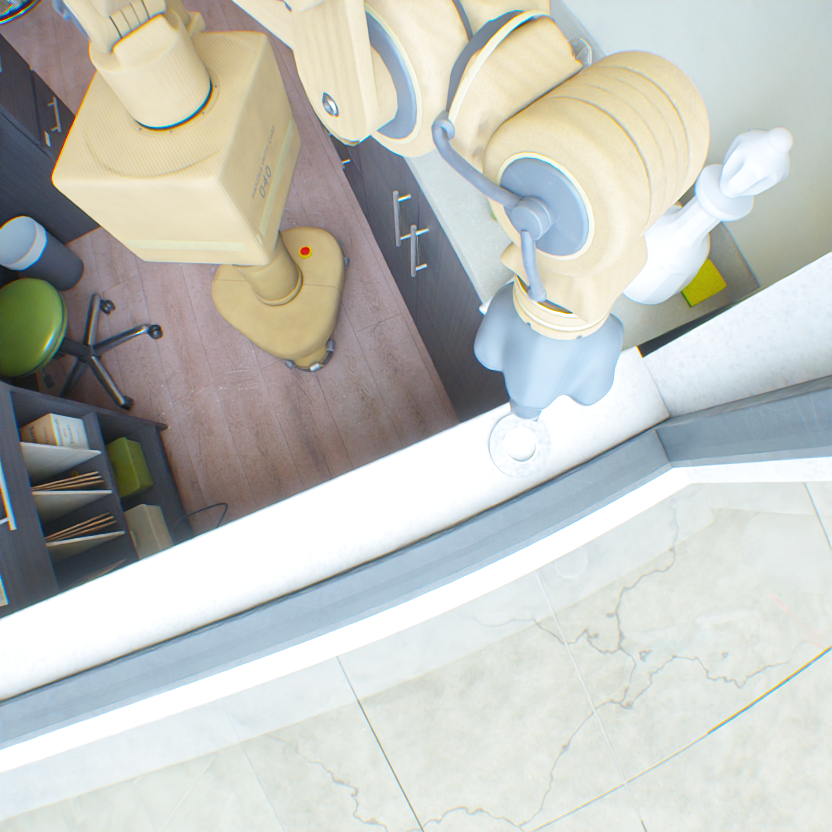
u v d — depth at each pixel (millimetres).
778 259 548
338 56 125
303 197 1657
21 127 1111
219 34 618
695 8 483
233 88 597
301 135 1711
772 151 351
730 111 514
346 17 108
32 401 884
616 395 546
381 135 188
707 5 467
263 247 787
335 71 134
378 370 1545
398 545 510
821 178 442
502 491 523
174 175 566
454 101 140
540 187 136
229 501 1458
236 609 492
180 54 498
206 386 1522
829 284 272
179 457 1478
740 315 367
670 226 513
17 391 824
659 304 649
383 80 144
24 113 1135
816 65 390
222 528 508
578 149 116
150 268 1596
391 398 1530
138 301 1572
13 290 1098
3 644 471
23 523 702
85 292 1575
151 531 1233
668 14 523
